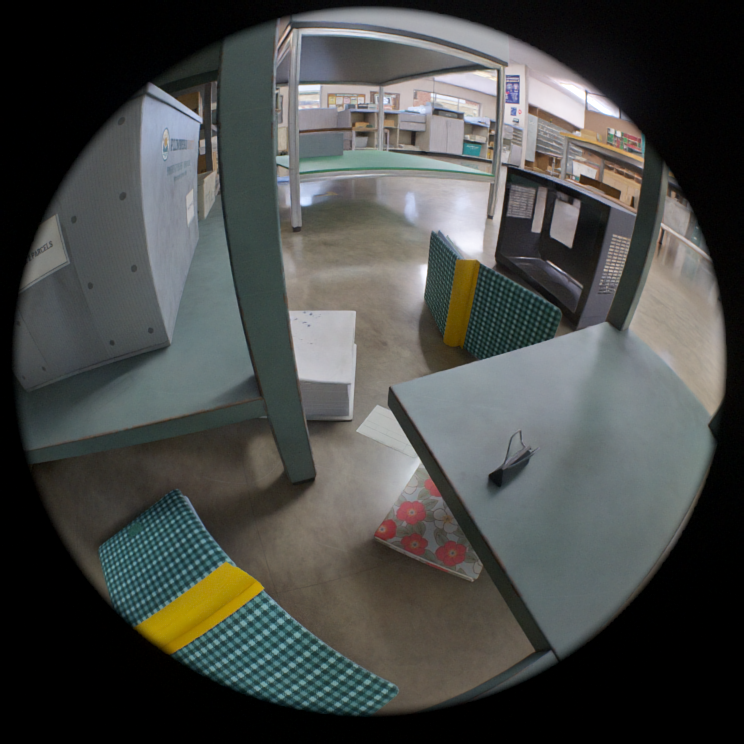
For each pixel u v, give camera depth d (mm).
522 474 210
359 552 309
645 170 228
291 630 188
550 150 6447
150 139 187
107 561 204
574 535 165
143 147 174
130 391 262
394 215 1277
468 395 273
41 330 212
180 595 179
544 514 183
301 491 367
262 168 158
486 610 245
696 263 2175
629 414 248
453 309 545
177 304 374
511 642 206
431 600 262
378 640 226
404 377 525
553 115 5597
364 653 213
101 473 338
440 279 583
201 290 418
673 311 830
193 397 262
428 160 1470
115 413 238
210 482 364
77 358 263
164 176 268
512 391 276
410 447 421
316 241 1006
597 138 2040
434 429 245
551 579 143
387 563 299
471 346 561
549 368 301
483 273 478
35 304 191
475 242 1057
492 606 248
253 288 205
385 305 694
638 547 141
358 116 4834
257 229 182
